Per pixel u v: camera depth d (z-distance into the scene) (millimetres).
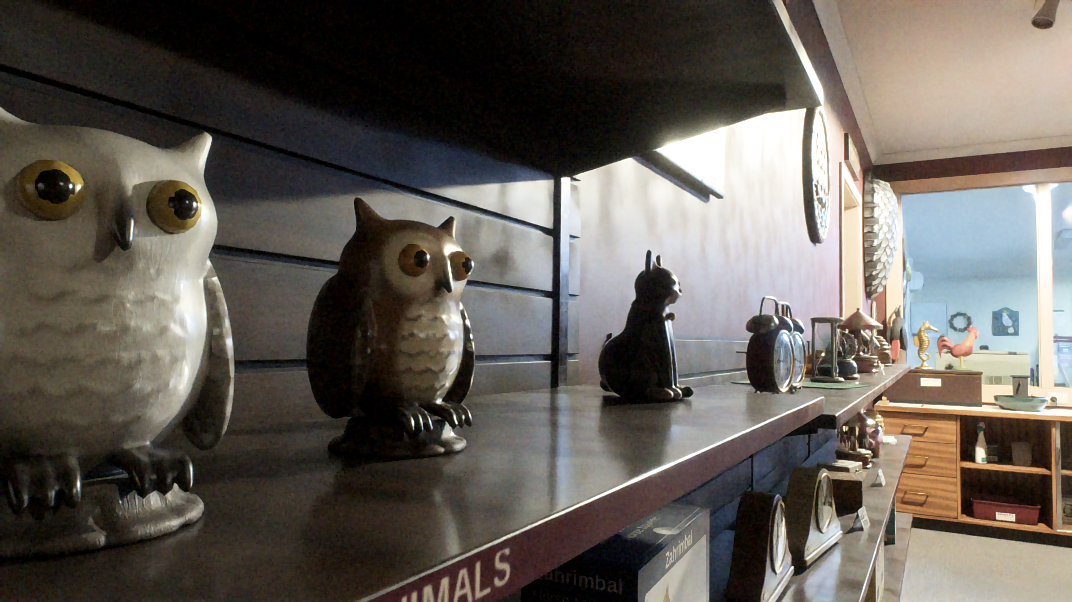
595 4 577
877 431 2575
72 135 203
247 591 164
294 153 535
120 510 203
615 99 804
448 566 188
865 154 4847
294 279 531
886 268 4648
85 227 198
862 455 2342
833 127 3369
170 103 447
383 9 592
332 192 565
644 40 645
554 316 889
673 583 639
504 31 631
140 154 212
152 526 204
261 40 514
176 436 407
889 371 2382
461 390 402
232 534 210
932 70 3681
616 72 723
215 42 475
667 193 1294
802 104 811
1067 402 4718
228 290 482
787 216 2320
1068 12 3019
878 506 1801
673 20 604
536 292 861
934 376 4916
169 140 446
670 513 733
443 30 631
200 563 183
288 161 534
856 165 4061
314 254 548
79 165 198
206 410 237
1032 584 3631
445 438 368
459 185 716
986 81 3821
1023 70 3661
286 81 527
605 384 734
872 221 4555
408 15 603
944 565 3921
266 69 511
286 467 318
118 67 419
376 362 349
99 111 409
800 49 683
